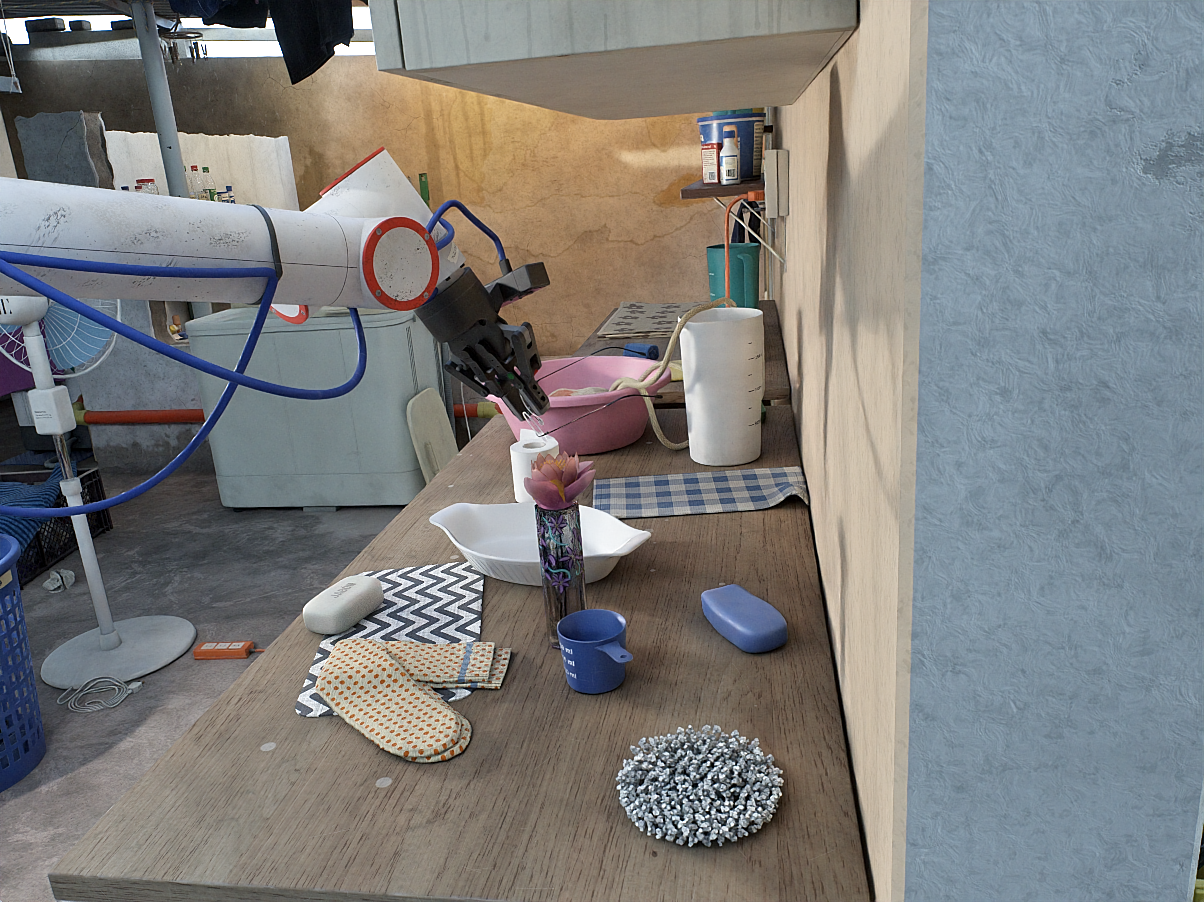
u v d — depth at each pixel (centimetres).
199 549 332.9
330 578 299.6
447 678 83.9
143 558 328.6
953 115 38.2
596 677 80.9
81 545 245.7
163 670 249.3
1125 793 46.1
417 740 75.2
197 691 237.3
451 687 83.9
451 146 598.4
